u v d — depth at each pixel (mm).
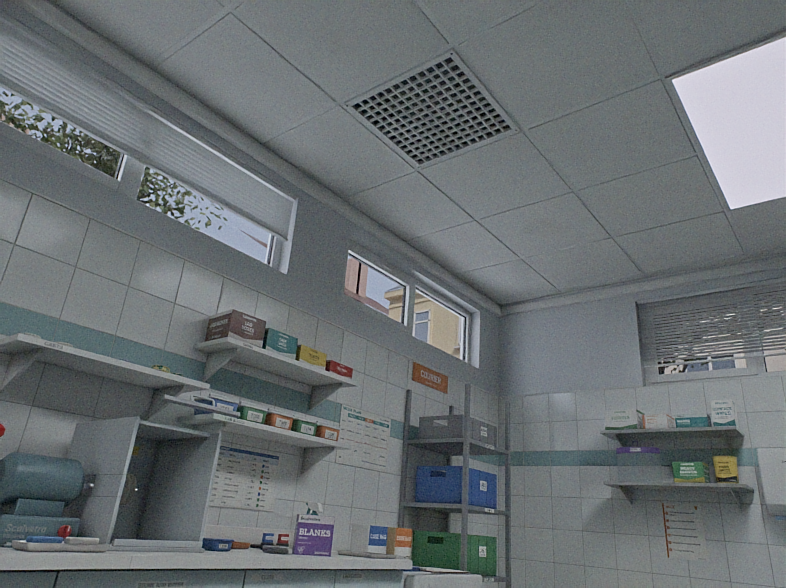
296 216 3062
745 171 2859
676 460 3574
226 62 2443
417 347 3723
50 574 1378
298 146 2941
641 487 3524
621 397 3896
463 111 2605
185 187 2588
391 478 3294
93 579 1448
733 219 3302
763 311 3581
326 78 2484
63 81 2238
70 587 1406
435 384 3800
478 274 4203
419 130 2746
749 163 2800
